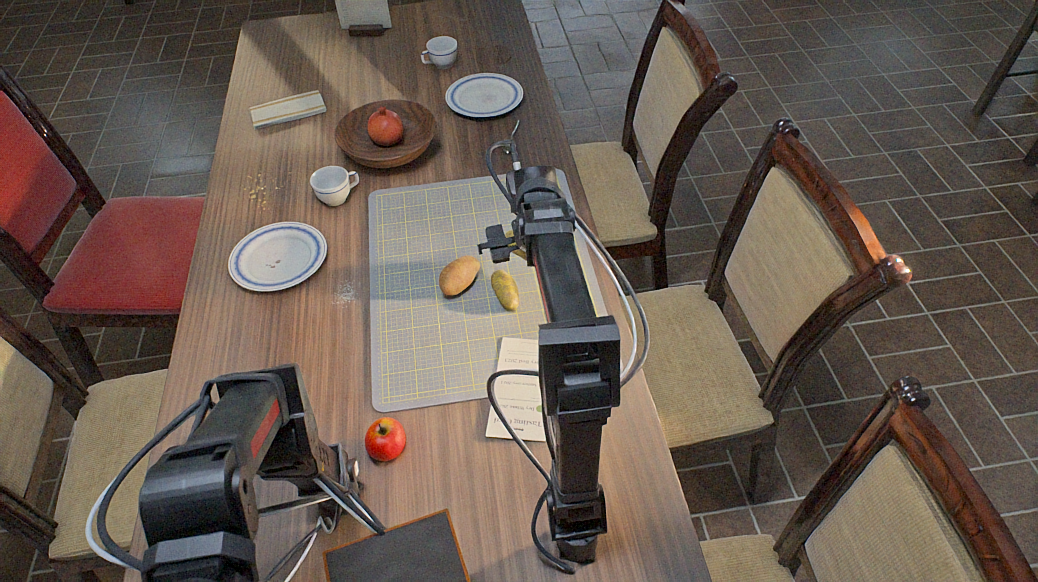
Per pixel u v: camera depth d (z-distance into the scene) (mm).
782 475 1971
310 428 814
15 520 1334
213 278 1483
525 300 1412
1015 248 2515
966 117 3030
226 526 553
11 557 1882
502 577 1058
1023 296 2368
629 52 3456
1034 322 2295
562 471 923
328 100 1906
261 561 1085
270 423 717
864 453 1104
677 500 1129
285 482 1171
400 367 1313
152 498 538
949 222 2611
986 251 2509
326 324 1391
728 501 1926
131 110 3257
